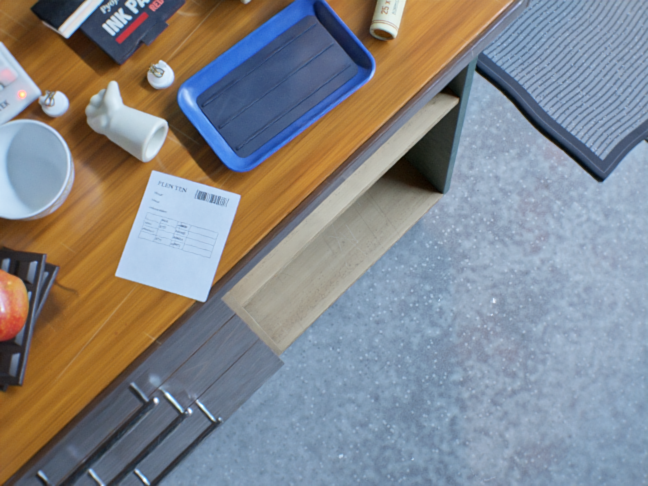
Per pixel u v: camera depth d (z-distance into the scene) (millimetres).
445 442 1800
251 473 1799
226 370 1405
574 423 1800
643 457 1780
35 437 941
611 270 1868
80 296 974
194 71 1030
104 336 963
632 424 1795
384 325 1858
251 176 998
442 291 1870
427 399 1821
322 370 1841
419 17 1035
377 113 1010
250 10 1045
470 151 1938
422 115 1346
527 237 1890
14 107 1012
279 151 1004
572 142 1922
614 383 1815
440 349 1843
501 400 1815
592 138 1926
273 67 1022
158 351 970
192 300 969
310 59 1020
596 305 1852
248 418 1824
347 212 1815
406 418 1814
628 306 1850
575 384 1817
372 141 1003
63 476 1141
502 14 1033
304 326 1765
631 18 1987
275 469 1800
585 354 1830
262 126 1006
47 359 959
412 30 1032
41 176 1001
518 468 1784
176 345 1089
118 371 954
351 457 1800
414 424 1810
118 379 952
